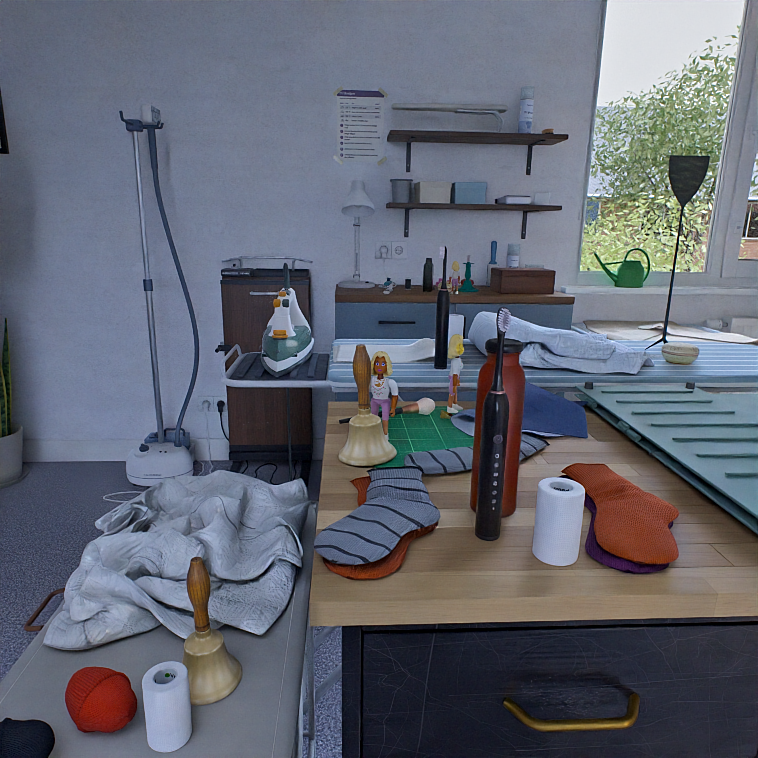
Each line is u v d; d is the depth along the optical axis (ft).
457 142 8.714
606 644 1.846
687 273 9.684
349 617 1.707
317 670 5.280
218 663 2.213
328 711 4.841
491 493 1.979
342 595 1.720
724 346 4.862
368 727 1.877
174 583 2.587
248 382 3.889
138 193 8.107
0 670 5.220
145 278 8.408
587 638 1.836
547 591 1.755
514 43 8.497
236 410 9.204
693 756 1.985
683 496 2.388
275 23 8.258
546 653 1.842
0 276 8.928
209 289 9.154
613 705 1.910
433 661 1.826
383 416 2.885
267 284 8.724
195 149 8.622
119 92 8.371
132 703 2.035
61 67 8.249
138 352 9.345
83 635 2.397
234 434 9.304
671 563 1.911
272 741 2.017
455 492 2.393
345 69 8.459
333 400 9.733
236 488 3.122
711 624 1.858
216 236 8.955
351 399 8.261
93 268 8.974
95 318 9.170
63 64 8.240
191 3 8.136
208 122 8.538
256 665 2.358
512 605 1.728
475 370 3.931
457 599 1.713
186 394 9.566
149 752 1.967
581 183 9.201
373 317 7.978
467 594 1.734
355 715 1.854
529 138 8.191
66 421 9.569
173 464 8.731
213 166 8.696
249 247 9.024
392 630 1.806
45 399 9.456
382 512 2.055
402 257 9.159
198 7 8.154
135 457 8.708
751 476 2.342
